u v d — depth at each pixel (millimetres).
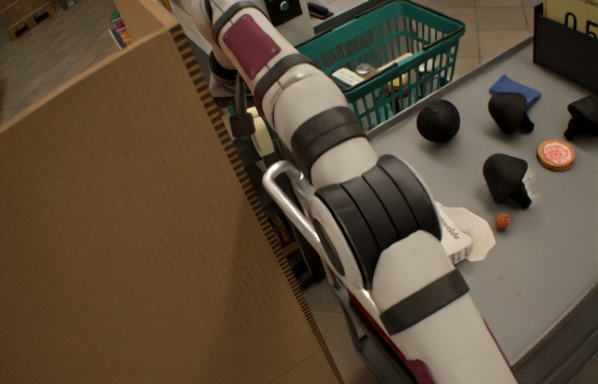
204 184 347
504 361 252
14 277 301
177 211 348
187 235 365
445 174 865
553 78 971
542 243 711
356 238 266
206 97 309
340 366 1569
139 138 300
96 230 319
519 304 655
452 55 1313
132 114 288
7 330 320
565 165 789
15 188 269
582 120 800
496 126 914
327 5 1456
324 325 1693
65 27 5254
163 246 359
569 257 679
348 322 1306
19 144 256
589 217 714
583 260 668
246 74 365
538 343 592
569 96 919
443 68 1282
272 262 433
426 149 921
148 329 400
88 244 322
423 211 271
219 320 441
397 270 263
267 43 359
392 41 1474
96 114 275
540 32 955
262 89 338
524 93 941
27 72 4559
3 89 4489
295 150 313
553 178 790
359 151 294
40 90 4024
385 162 288
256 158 1393
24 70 4653
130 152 302
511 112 841
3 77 4801
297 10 1302
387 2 1404
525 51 1063
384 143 963
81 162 286
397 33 1467
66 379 381
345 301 1126
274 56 348
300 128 303
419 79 1352
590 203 732
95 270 337
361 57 1528
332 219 273
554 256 689
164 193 333
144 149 306
